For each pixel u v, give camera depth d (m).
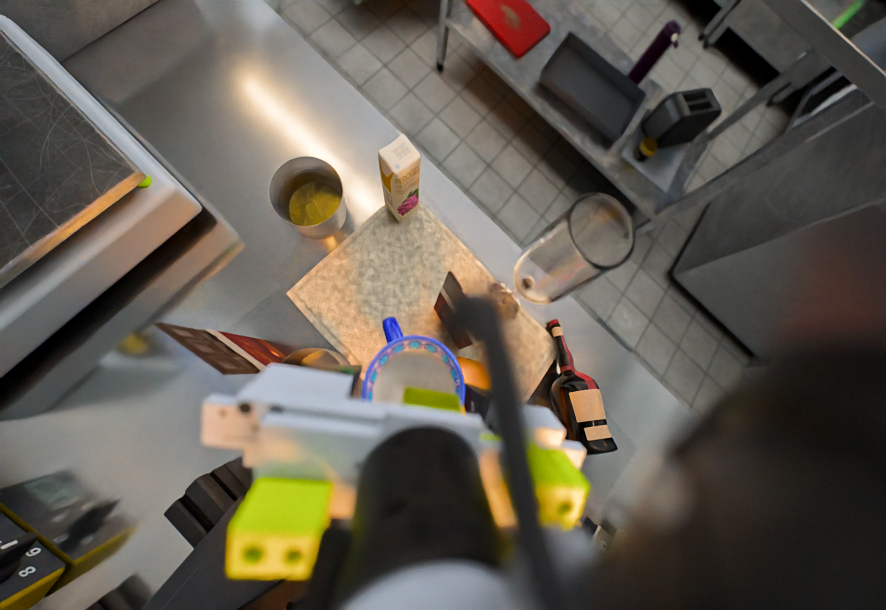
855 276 0.970
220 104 0.393
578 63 1.396
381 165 0.306
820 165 1.103
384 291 0.374
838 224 0.910
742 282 1.246
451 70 1.582
